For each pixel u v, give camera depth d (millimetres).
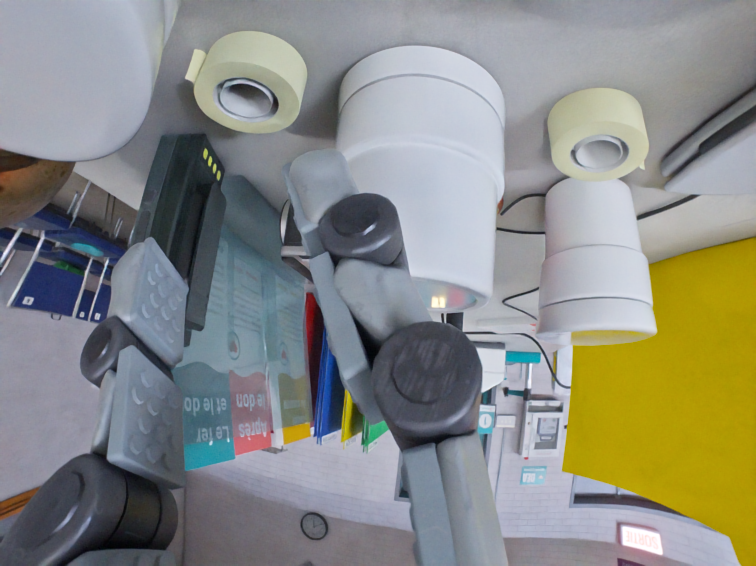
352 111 151
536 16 112
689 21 105
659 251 290
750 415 227
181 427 62
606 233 188
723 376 241
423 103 135
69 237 1588
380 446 3884
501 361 1056
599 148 168
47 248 1998
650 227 250
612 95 133
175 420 61
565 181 213
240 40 135
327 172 67
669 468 267
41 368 2397
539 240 325
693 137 144
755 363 228
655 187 197
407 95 136
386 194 135
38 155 63
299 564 3715
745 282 238
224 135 221
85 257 2345
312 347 682
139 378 54
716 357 247
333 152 71
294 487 3963
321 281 53
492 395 3747
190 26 131
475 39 131
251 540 3896
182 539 4036
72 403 2653
